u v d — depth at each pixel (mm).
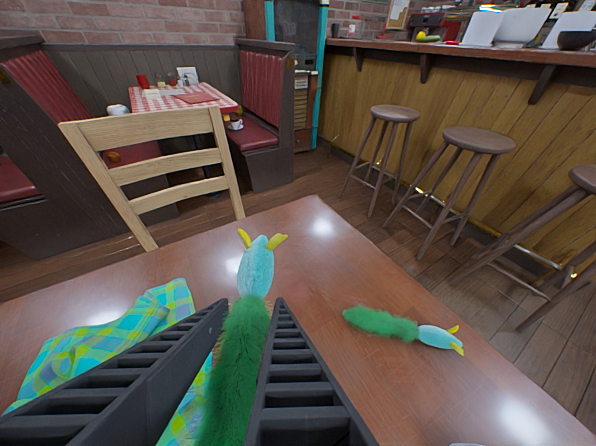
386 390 301
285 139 1781
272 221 562
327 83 2306
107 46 1578
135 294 399
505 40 1150
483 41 1133
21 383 296
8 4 1281
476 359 333
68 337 327
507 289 1271
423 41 1532
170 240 1495
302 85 2108
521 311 1170
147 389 70
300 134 2446
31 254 1304
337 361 326
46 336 341
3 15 1293
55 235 1311
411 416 281
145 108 1317
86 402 62
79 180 1212
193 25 1757
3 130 959
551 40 1062
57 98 1270
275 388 65
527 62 1077
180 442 254
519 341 1053
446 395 298
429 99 1520
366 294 411
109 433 56
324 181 2148
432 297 410
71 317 364
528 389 306
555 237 1219
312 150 2709
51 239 1313
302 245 502
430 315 383
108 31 1543
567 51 930
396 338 353
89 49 1542
